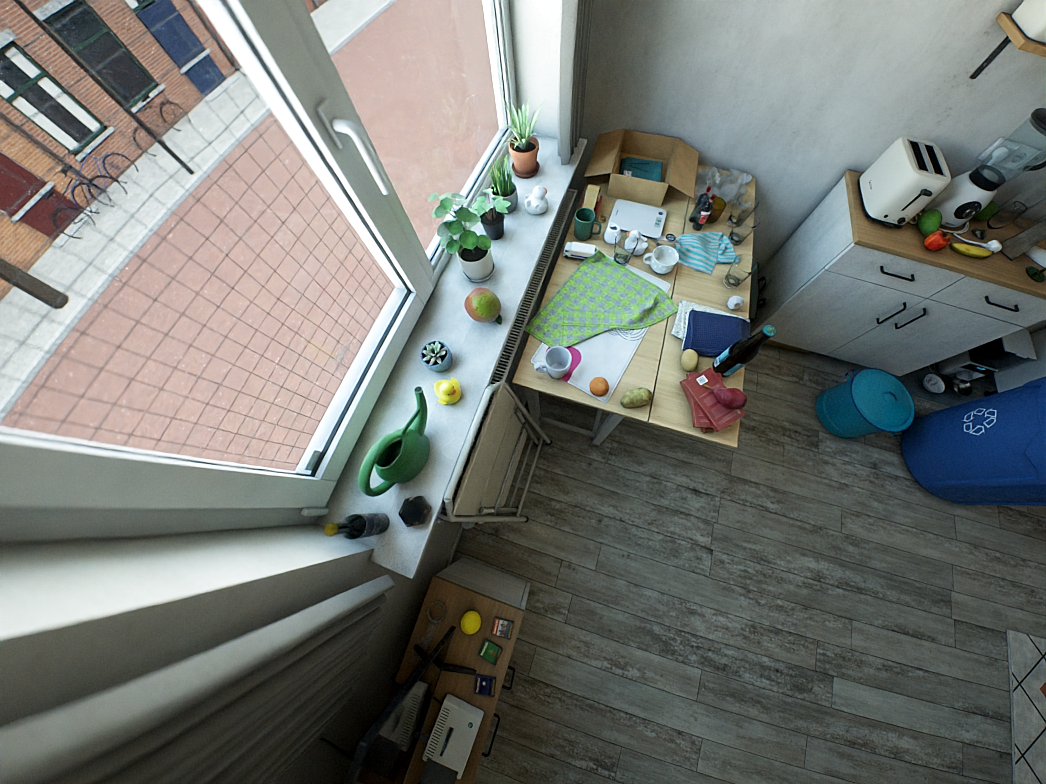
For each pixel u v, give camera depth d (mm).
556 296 1149
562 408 1767
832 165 1229
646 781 1174
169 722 264
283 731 425
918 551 1435
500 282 1024
